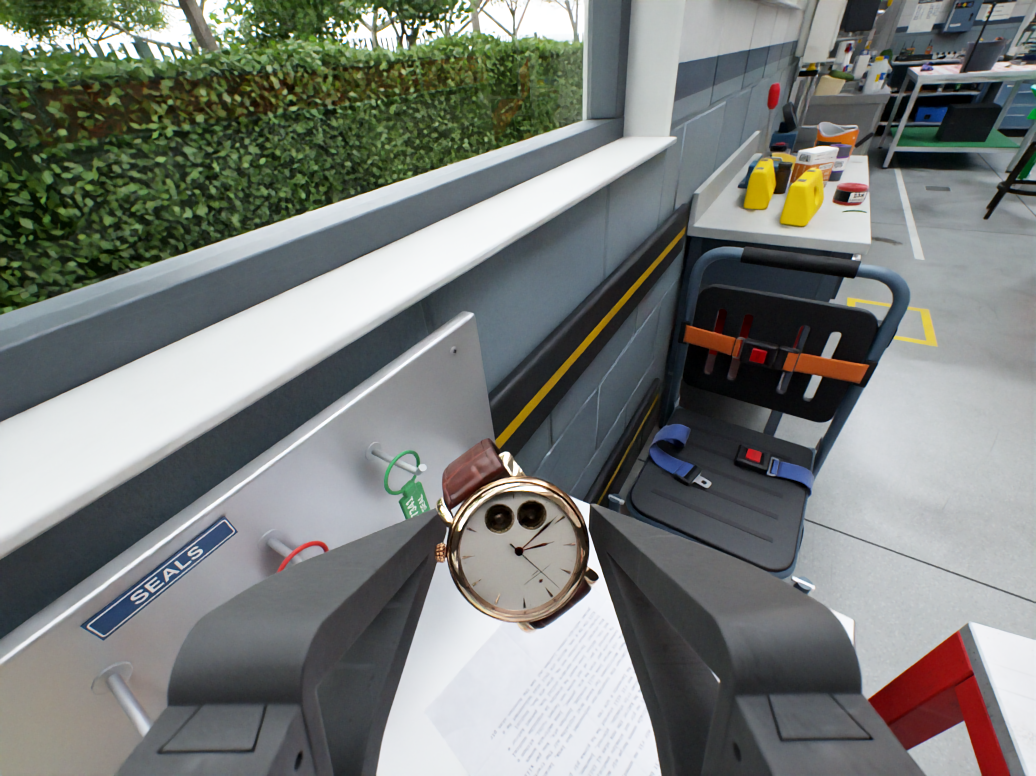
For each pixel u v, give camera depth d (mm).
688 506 887
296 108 4012
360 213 431
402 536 106
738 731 61
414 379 354
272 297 376
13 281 2850
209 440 269
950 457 1542
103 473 215
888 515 1378
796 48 2357
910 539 1308
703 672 94
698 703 89
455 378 404
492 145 6700
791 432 1695
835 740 56
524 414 599
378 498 357
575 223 630
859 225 1145
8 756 191
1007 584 1185
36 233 2948
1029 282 2501
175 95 3361
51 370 270
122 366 298
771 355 931
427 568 120
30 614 218
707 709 88
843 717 59
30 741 197
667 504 896
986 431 1627
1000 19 5353
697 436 1044
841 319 836
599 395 975
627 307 886
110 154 3093
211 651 62
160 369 290
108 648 214
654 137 888
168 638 238
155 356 305
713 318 980
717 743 67
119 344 295
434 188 504
